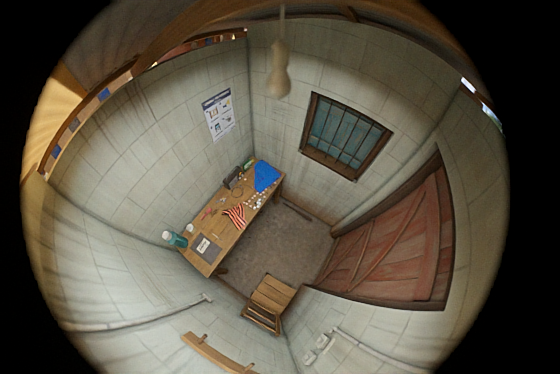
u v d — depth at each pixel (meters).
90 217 0.445
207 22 0.172
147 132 0.653
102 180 0.495
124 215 0.722
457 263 0.144
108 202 0.574
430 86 0.319
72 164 0.275
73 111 0.235
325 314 0.790
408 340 0.144
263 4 0.115
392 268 0.625
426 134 0.547
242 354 0.471
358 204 1.515
